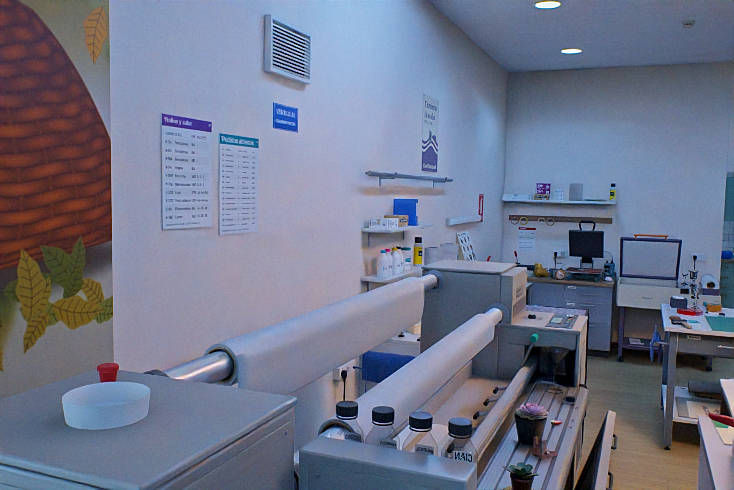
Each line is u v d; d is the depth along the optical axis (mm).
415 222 4532
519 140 8139
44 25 1899
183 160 2502
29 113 1867
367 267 4250
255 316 3037
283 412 1077
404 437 1995
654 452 4690
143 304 2347
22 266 1870
